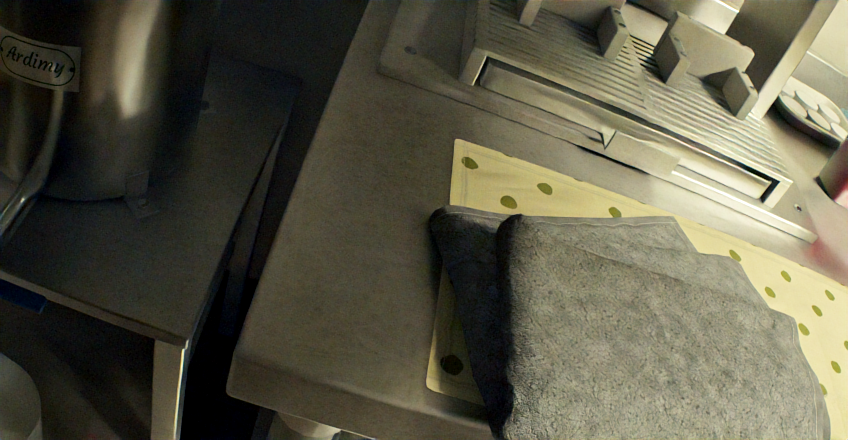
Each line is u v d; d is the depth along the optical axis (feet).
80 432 2.798
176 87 2.176
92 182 2.208
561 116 1.744
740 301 1.311
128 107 2.063
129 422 2.929
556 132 1.734
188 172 2.549
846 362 1.514
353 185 1.370
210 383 4.220
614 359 1.111
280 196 3.989
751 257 1.684
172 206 2.407
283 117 2.962
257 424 3.357
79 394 2.925
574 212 1.542
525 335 1.080
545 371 1.038
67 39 1.790
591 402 1.032
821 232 1.955
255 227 3.738
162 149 2.325
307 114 3.591
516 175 1.566
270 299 1.113
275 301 1.113
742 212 1.827
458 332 1.190
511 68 1.837
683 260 1.435
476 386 1.121
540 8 1.956
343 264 1.218
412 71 1.671
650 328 1.194
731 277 1.458
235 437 4.020
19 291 1.708
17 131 2.026
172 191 2.456
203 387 4.183
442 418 1.071
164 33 1.954
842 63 2.957
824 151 2.471
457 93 1.692
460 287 1.205
